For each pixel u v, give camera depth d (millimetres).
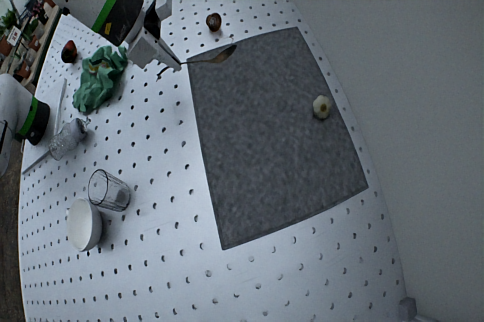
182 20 576
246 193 414
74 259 375
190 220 405
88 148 460
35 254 369
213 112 467
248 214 402
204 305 357
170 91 495
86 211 392
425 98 231
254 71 497
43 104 467
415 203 298
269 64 503
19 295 966
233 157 435
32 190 428
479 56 109
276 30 541
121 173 437
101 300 351
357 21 345
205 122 460
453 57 154
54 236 389
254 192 414
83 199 354
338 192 408
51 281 351
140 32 291
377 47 314
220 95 480
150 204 415
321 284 361
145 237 395
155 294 362
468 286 154
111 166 442
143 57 319
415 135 273
